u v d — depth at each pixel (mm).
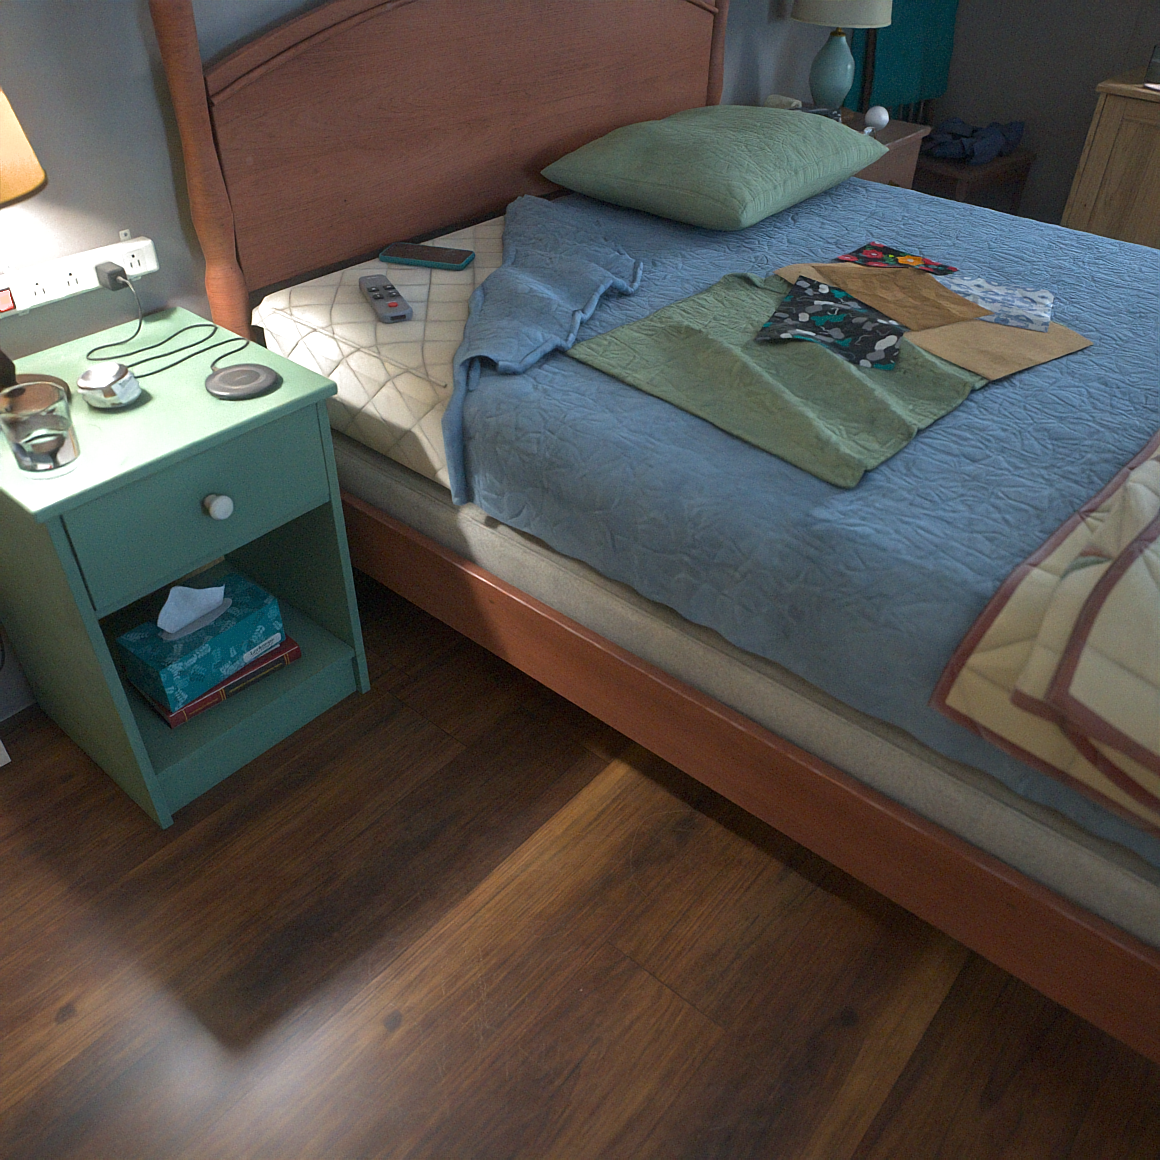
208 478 1282
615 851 1478
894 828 1138
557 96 1966
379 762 1605
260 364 1405
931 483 1171
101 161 1401
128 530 1221
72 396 1318
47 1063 1202
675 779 1591
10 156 1082
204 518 1303
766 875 1450
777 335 1443
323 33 1508
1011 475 1189
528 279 1561
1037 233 1917
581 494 1257
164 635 1499
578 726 1679
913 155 2572
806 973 1327
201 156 1438
